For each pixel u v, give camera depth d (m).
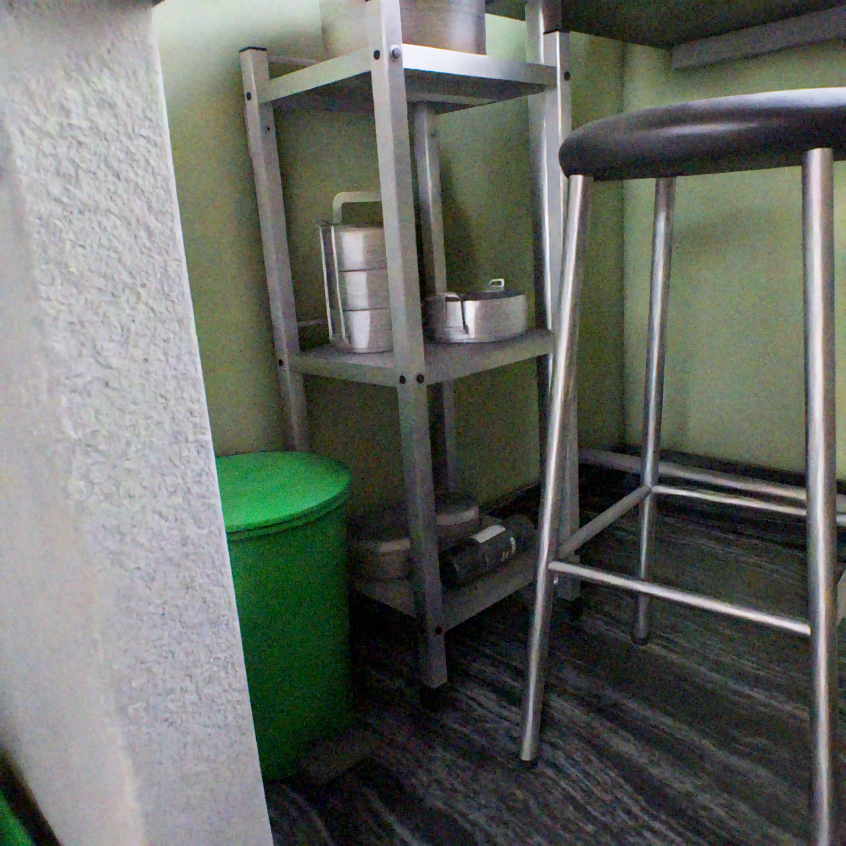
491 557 1.014
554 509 0.757
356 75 0.866
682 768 0.815
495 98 1.028
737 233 1.413
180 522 0.450
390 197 0.789
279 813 0.792
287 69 0.986
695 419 1.559
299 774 0.848
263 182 0.946
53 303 0.383
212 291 0.955
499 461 1.397
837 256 1.301
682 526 1.436
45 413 0.394
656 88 1.462
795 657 0.999
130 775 0.447
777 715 0.889
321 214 1.053
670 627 1.092
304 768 0.804
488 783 0.814
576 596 1.125
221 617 0.479
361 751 0.823
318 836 0.758
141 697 0.445
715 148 0.569
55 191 0.376
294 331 1.003
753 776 0.798
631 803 0.772
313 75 0.837
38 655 0.533
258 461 0.889
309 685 0.827
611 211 1.538
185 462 0.448
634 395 1.650
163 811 0.466
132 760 0.446
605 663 1.016
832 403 0.586
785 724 0.873
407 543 1.027
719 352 1.490
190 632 0.464
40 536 0.458
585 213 0.690
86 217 0.389
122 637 0.432
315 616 0.814
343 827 0.768
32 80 0.364
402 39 0.841
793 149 0.561
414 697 0.972
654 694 0.943
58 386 0.390
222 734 0.491
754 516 1.458
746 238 1.404
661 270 0.863
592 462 1.162
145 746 0.451
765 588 1.183
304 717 0.833
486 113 1.251
